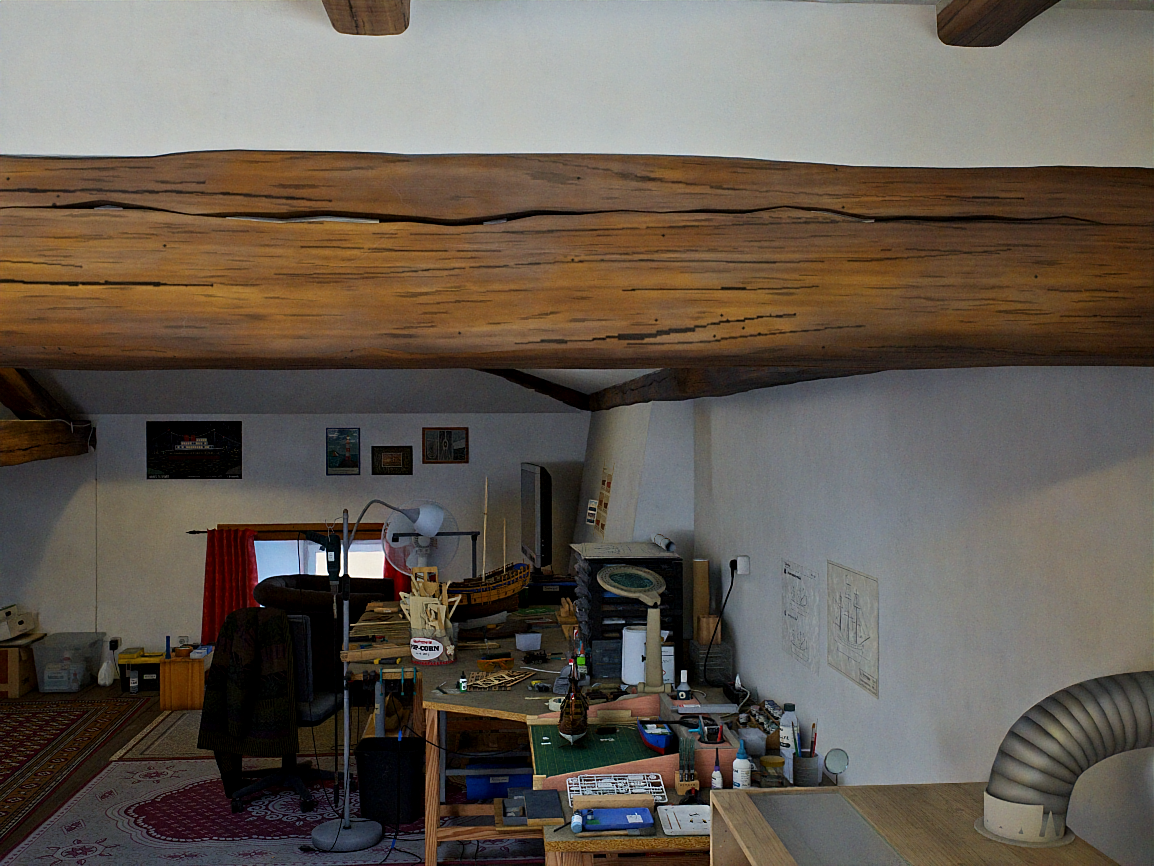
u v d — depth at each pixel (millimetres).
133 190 1063
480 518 8281
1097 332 1137
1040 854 1434
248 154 1073
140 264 1062
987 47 1140
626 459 5915
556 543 8324
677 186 1103
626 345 1105
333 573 4825
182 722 6830
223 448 8140
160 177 1065
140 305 1062
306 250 1075
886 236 1119
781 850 1451
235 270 1069
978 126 1139
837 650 3129
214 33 1083
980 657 2226
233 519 8149
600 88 1110
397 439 8234
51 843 4824
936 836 1499
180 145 1081
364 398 7962
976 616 2243
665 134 1115
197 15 1081
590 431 8189
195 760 6034
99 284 1060
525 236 1091
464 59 1100
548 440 8317
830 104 1128
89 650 8077
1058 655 1922
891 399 2708
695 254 1104
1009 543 2100
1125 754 1721
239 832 4950
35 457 6985
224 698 5175
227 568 8025
